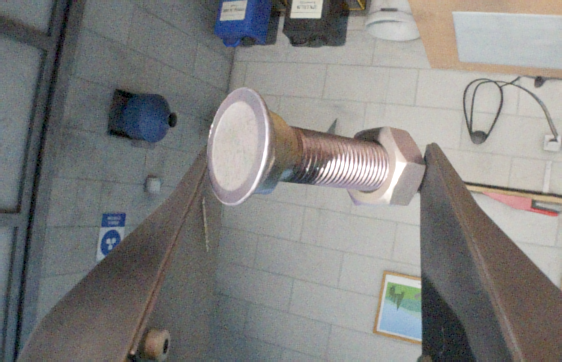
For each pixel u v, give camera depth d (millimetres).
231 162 102
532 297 80
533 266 86
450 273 102
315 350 2366
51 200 1672
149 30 2026
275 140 96
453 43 503
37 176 1607
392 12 2038
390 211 2266
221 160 106
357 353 2273
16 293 1583
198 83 2433
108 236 1972
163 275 86
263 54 2633
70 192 1752
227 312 2599
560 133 1961
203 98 2495
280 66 2582
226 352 2582
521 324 76
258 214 2566
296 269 2447
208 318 124
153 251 91
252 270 2554
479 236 94
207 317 123
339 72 2433
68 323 76
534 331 74
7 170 1522
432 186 117
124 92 1927
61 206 1719
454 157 2156
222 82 2644
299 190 2476
